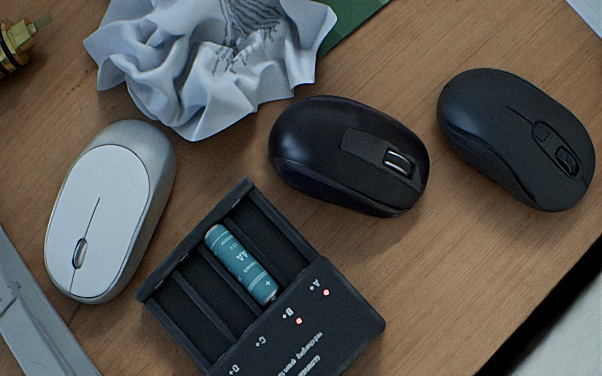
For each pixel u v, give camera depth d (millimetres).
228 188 402
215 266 381
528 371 396
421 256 403
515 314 402
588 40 409
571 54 408
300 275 373
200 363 379
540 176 375
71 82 403
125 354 398
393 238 403
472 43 407
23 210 400
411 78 406
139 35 387
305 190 385
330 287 371
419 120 405
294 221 402
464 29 407
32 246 399
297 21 380
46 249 379
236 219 388
